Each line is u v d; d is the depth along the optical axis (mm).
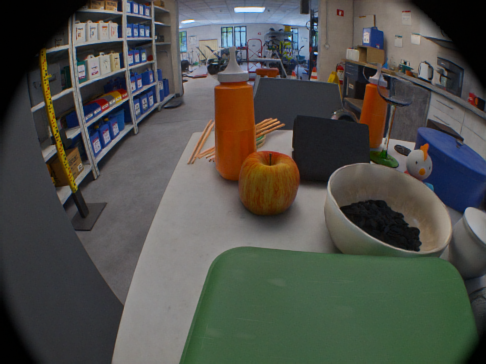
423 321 107
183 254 255
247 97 293
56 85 1142
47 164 1335
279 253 160
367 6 2534
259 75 1088
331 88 882
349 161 343
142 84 2951
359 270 144
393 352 96
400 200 290
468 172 261
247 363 101
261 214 298
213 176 379
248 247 167
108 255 1192
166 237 275
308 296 132
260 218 300
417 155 282
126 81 2255
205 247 263
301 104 947
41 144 1411
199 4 5156
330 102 915
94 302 449
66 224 378
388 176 289
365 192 307
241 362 102
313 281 140
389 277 137
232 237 275
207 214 307
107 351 451
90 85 2069
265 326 118
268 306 128
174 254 255
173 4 3002
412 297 122
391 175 286
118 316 552
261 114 969
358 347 103
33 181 274
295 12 6766
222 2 5200
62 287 341
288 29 8848
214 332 115
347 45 3602
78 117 1469
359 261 150
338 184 285
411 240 237
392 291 128
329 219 234
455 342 87
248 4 5670
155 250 258
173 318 194
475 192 271
